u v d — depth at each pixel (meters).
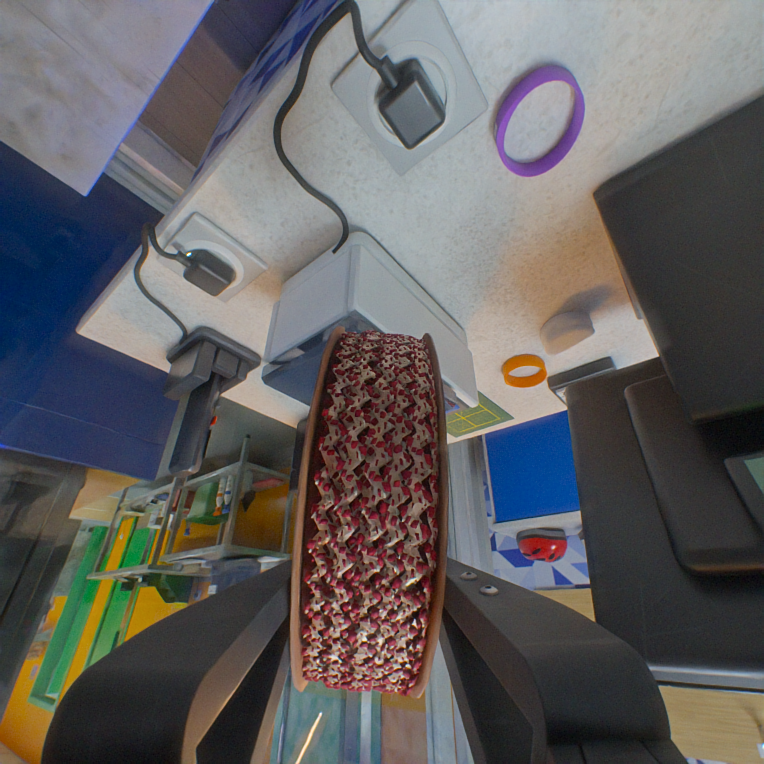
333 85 0.271
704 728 1.276
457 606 0.095
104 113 0.395
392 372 0.122
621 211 0.325
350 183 0.340
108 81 0.372
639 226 0.319
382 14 0.245
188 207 0.360
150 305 0.473
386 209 0.362
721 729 1.253
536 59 0.265
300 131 0.304
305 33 0.593
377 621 0.102
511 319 0.494
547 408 0.701
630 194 0.320
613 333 0.517
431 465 0.107
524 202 0.355
